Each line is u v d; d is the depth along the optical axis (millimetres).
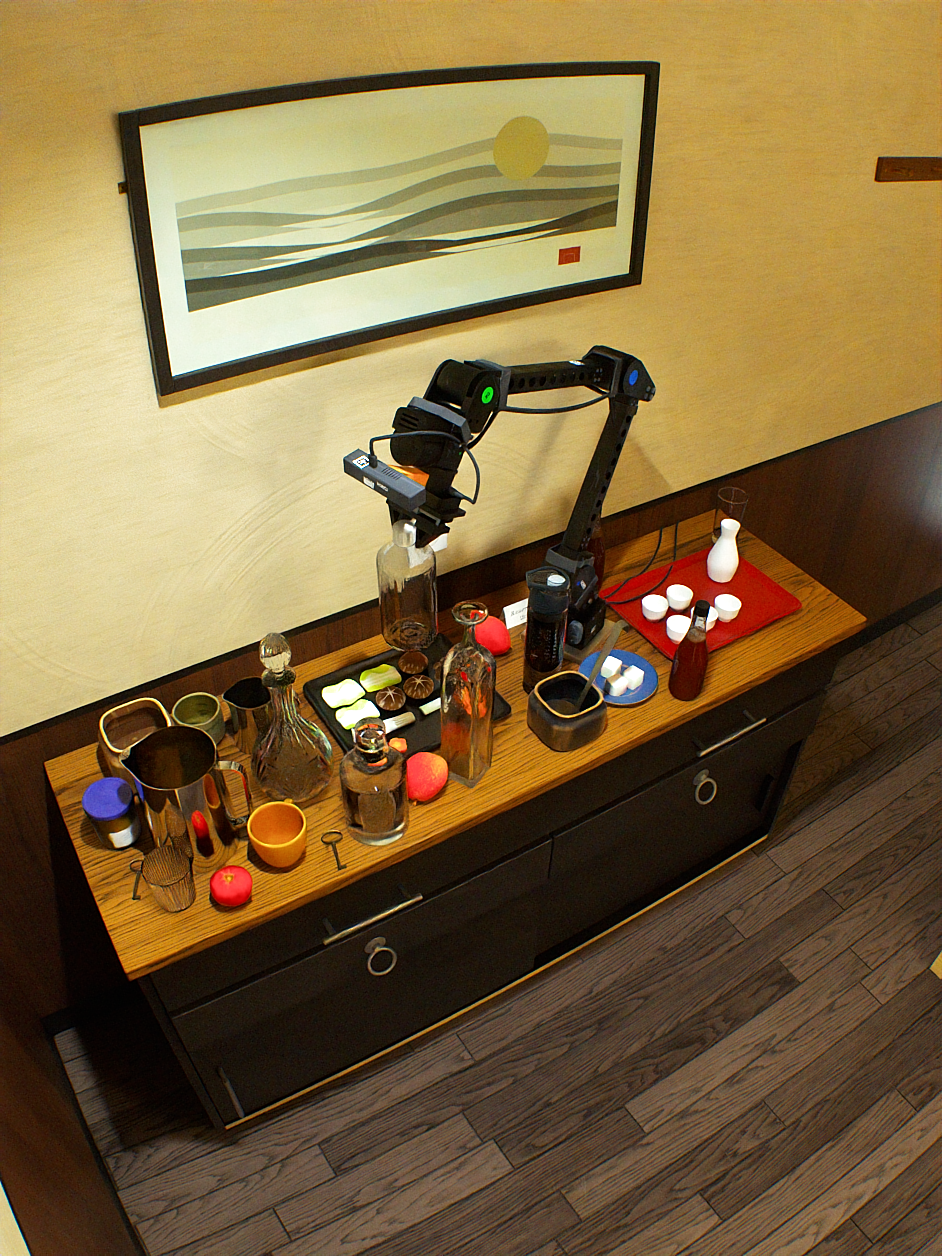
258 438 1518
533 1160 1903
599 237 1627
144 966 1347
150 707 1636
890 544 2890
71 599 1496
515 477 1870
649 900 2304
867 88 1742
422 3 1219
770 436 2233
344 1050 1918
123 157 1144
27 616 1467
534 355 1719
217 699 1667
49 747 1634
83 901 1895
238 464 1526
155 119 1118
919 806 2644
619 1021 2165
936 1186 1778
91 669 1593
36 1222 1035
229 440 1492
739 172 1710
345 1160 1898
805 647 1892
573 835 1830
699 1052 2094
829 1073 2031
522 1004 2202
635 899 2298
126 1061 2054
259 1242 1743
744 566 2080
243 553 1631
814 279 1998
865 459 2527
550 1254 1736
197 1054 1639
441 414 1267
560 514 1998
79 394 1312
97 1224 1413
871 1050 2068
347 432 1604
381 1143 1932
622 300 1751
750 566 2070
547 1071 2068
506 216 1506
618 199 1598
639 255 1679
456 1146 1929
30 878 1780
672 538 2174
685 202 1688
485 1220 1797
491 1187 1855
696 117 1583
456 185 1425
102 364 1305
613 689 1764
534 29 1329
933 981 2201
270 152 1243
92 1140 1878
